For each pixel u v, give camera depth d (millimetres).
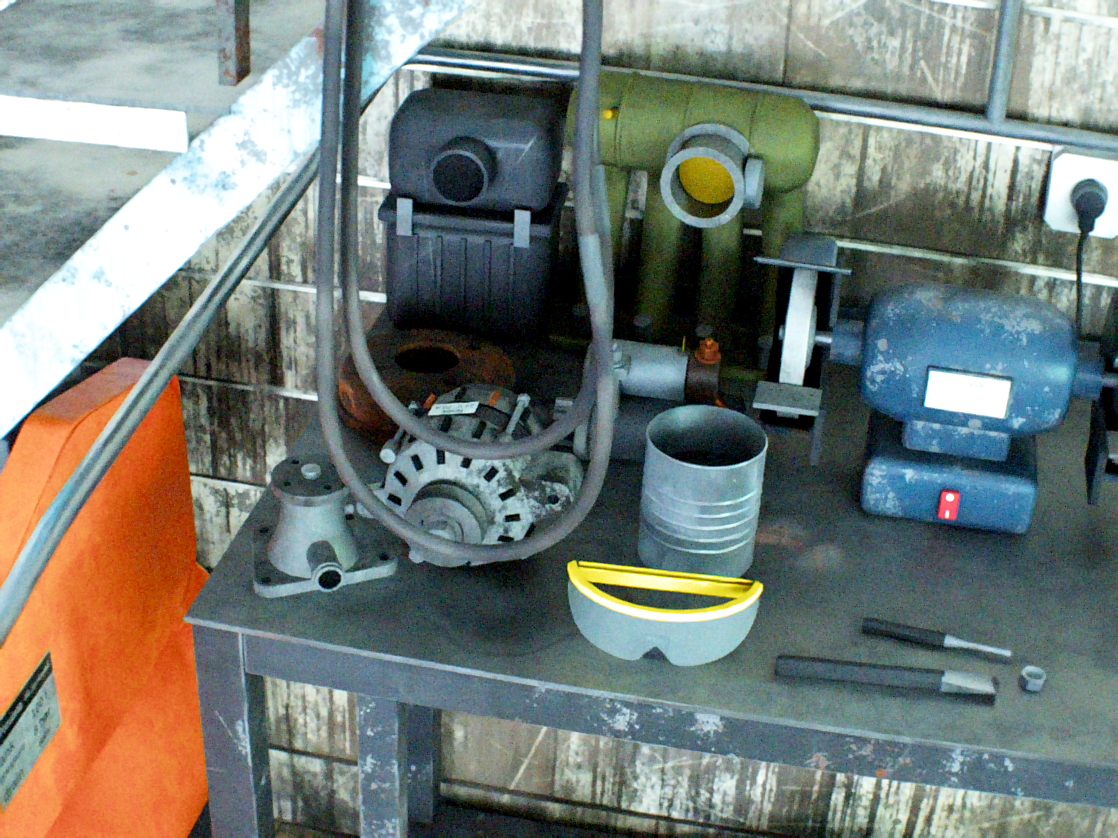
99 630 1617
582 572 1423
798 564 1523
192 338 1363
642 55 1833
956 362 1517
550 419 1680
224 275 1434
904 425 1580
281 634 1405
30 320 1169
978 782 1339
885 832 2257
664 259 1819
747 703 1356
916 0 1743
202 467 2203
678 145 1677
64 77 1106
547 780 2329
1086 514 1609
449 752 2341
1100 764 1302
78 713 1587
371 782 1472
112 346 2145
